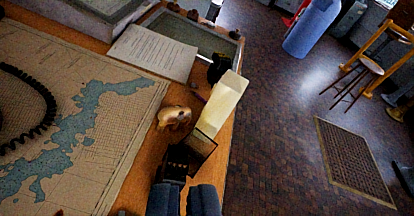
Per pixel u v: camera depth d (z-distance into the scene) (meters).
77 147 0.531
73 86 0.641
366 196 2.279
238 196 1.756
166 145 0.629
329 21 3.607
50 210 0.432
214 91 0.575
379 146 3.041
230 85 0.562
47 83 0.617
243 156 2.047
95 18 0.773
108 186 0.498
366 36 5.594
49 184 0.460
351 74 4.523
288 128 2.572
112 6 0.862
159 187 0.086
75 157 0.514
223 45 1.141
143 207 0.499
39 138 0.513
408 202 2.468
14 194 0.428
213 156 0.662
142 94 0.716
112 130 0.593
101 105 0.633
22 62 0.632
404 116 4.064
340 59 4.902
